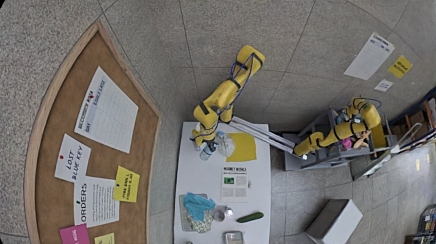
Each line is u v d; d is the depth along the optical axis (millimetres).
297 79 990
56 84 180
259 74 984
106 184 358
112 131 406
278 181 1781
